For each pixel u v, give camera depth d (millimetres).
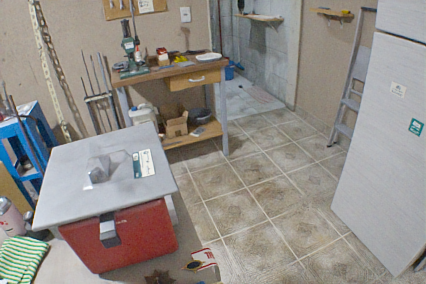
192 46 1941
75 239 386
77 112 1859
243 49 3468
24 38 1419
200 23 1862
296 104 2654
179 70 1556
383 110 966
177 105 2170
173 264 491
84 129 1954
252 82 3503
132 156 464
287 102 2755
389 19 798
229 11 3431
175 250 498
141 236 439
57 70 1635
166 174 418
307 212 1552
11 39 1380
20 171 1454
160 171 425
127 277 465
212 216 1592
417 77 766
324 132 2330
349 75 1762
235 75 3821
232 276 1234
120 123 2055
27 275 450
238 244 1401
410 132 858
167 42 1851
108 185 401
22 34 1399
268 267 1260
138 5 1615
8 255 471
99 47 1677
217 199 1715
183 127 1939
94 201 371
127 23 1350
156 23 1743
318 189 1714
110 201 370
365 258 1218
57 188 399
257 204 1651
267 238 1419
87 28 1573
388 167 1007
